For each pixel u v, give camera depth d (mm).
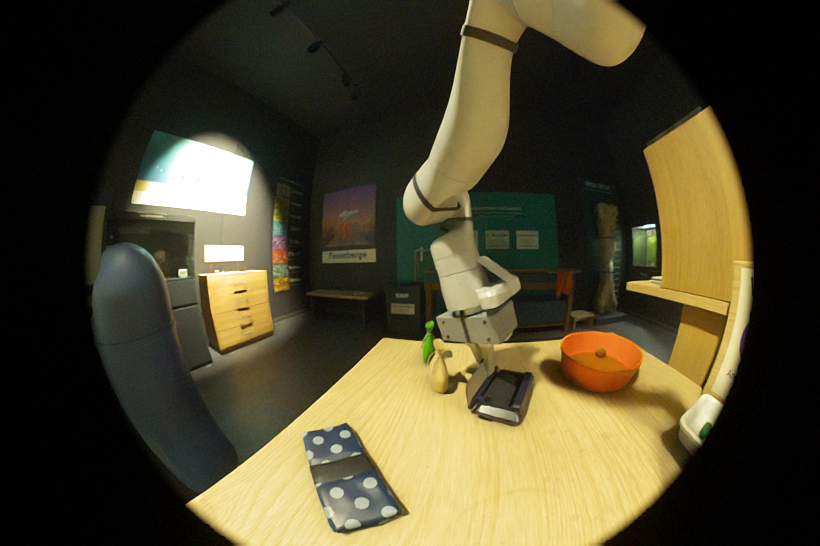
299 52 903
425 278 2209
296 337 1936
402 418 210
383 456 140
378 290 2900
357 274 2969
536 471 90
